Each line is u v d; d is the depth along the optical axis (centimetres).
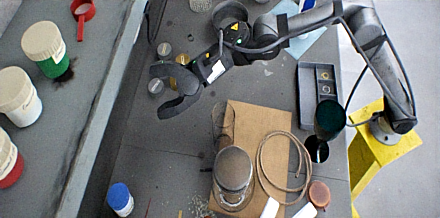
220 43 61.5
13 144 33.4
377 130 96.8
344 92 206.5
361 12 65.9
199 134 92.0
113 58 40.6
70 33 45.0
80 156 34.4
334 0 65.5
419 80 208.8
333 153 87.7
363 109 102.5
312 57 104.1
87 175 36.4
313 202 79.5
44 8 47.7
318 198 79.9
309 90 97.4
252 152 88.2
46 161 35.6
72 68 41.9
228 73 102.2
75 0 46.6
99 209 81.0
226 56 71.1
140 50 100.4
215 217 80.6
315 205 79.4
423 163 181.4
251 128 91.8
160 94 98.4
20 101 34.6
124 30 43.1
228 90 99.0
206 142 90.7
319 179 84.3
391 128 90.0
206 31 111.3
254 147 88.9
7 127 37.9
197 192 83.9
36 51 37.0
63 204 31.9
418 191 173.8
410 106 86.3
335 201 81.3
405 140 96.7
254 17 113.7
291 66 102.6
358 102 202.5
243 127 92.1
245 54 72.8
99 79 40.9
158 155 89.4
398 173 179.1
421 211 168.7
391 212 169.0
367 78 211.1
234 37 70.6
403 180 177.1
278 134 90.0
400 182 176.6
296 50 105.6
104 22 45.8
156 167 87.6
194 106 96.7
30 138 37.1
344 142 89.1
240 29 71.1
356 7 65.9
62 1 48.3
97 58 42.6
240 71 102.4
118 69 42.3
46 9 47.6
